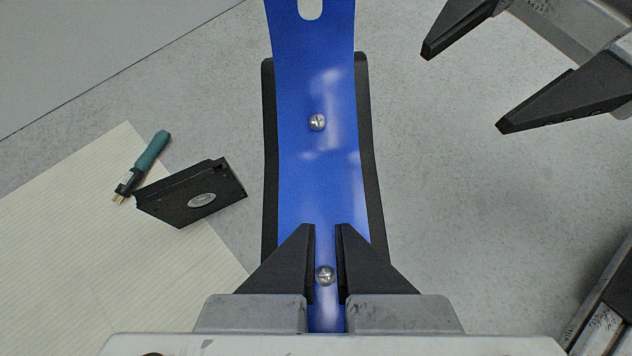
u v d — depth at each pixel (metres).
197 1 0.514
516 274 0.367
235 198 0.396
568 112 0.095
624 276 0.322
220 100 0.480
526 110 0.096
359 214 0.110
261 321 0.060
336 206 0.112
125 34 0.470
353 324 0.060
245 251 0.381
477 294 0.358
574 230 0.389
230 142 0.447
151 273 0.370
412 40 0.531
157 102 0.479
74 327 0.346
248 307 0.064
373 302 0.064
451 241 0.384
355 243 0.090
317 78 0.124
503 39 0.531
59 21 0.400
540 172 0.424
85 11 0.412
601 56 0.093
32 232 0.392
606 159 0.431
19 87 0.420
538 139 0.446
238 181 0.358
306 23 0.113
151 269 0.372
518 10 0.128
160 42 0.519
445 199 0.408
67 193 0.415
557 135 0.448
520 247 0.380
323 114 0.123
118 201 0.396
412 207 0.403
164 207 0.324
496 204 0.404
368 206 0.113
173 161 0.435
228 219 0.398
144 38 0.495
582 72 0.094
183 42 0.533
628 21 0.095
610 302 0.311
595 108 0.096
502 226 0.392
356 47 0.525
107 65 0.484
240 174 0.425
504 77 0.495
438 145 0.443
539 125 0.102
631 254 0.331
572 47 0.118
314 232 0.099
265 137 0.125
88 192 0.415
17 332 0.344
